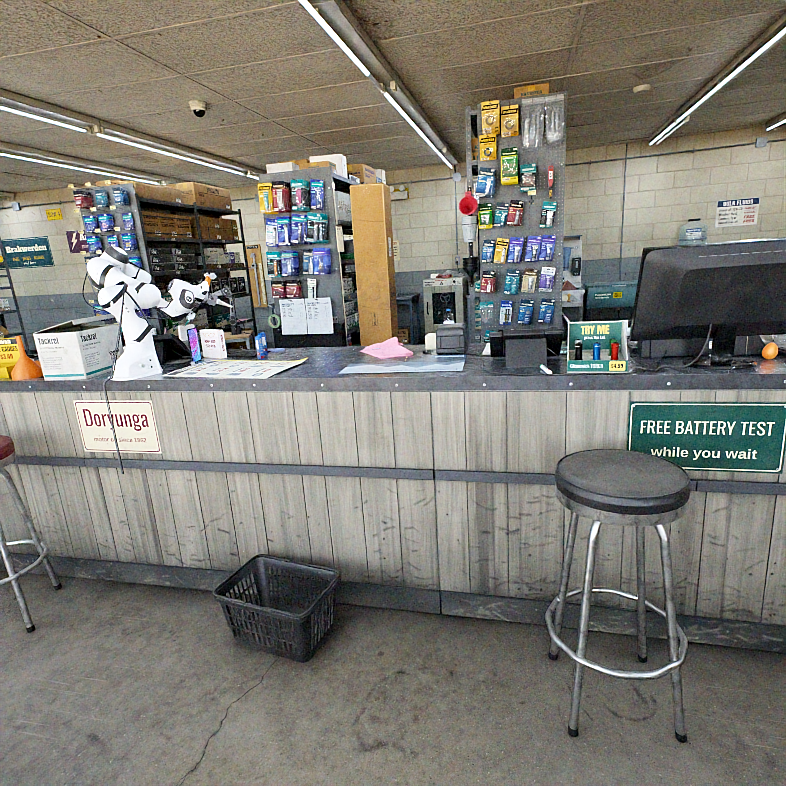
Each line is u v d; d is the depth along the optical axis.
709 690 1.711
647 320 1.751
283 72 3.434
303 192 3.970
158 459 2.284
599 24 3.047
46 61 3.059
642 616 1.769
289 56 3.181
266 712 1.734
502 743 1.570
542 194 3.786
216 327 5.915
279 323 4.288
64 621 2.271
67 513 2.498
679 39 3.382
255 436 2.134
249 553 2.302
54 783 1.554
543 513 1.923
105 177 6.665
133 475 2.341
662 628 1.924
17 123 4.213
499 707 1.692
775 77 4.377
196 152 5.410
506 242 3.880
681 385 1.694
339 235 4.143
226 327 6.088
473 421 1.893
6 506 2.581
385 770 1.513
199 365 2.396
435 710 1.696
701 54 3.683
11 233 7.653
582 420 1.798
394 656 1.934
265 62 3.241
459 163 7.248
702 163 6.584
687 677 1.765
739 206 6.602
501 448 1.895
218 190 6.004
